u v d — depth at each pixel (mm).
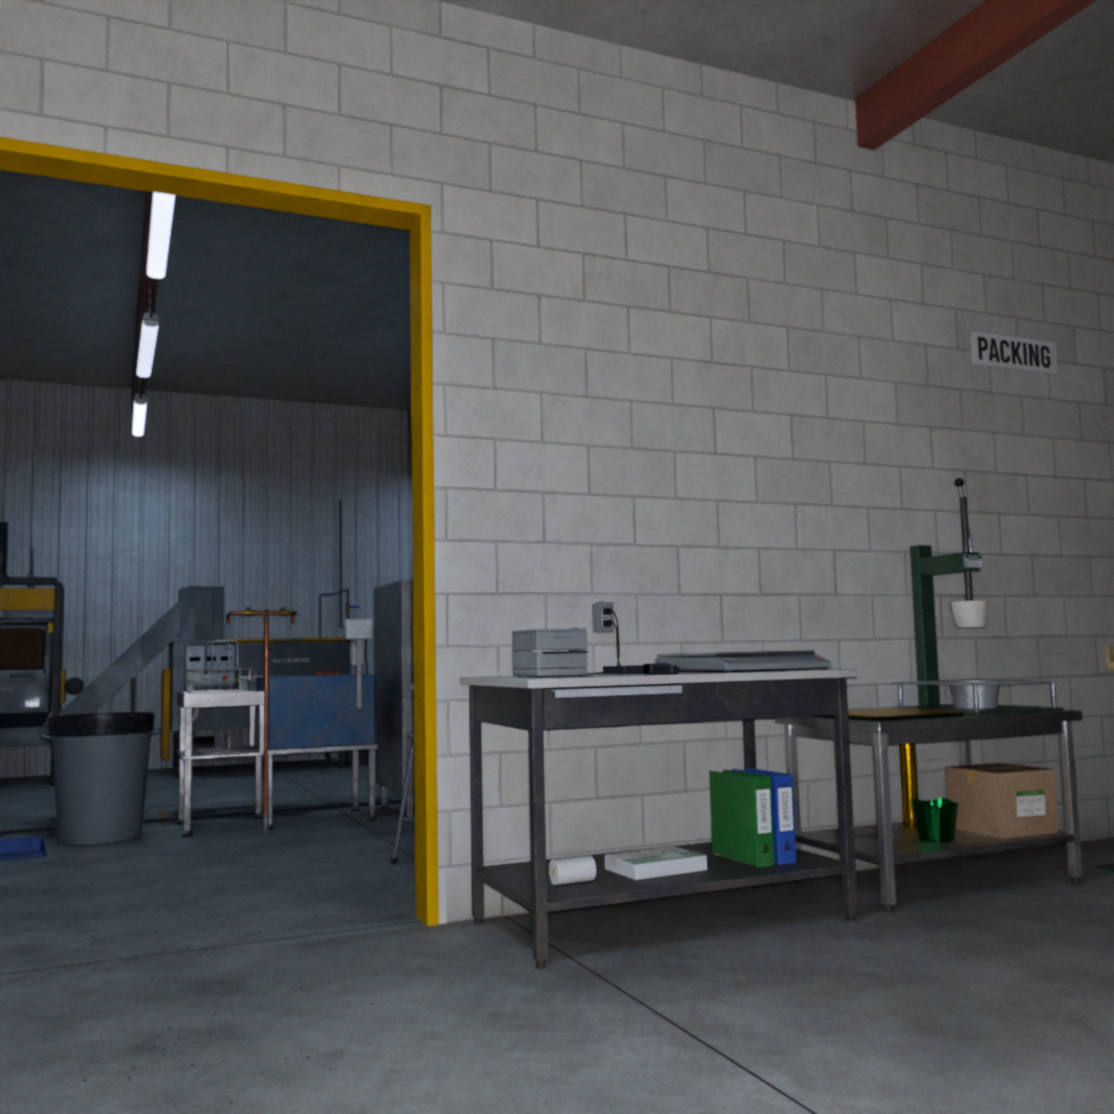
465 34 4144
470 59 4142
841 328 4766
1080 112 5080
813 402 4660
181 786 6221
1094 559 5278
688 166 4513
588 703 3340
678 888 3407
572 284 4228
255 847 5394
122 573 9615
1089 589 5243
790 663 3715
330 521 10434
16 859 5194
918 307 4966
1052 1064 2386
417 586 3934
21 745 8464
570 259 4235
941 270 5049
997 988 2923
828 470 4657
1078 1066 2371
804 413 4634
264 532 10150
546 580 4055
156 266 5290
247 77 3775
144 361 6946
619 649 3979
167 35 3674
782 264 4666
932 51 4444
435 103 4062
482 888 3760
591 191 4306
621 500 4222
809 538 4579
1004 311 5193
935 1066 2389
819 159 4810
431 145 4038
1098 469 5353
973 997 2852
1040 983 2958
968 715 4081
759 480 4502
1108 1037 2542
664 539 4285
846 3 4182
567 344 4192
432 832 3774
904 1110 2165
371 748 6225
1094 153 5508
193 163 3668
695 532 4348
